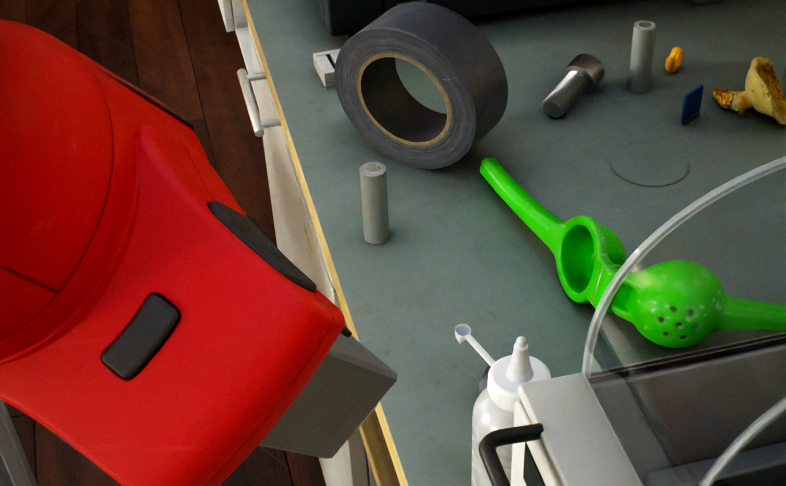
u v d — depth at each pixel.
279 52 1.094
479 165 0.948
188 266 0.275
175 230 0.276
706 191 0.913
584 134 0.977
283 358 0.271
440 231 0.885
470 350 0.788
